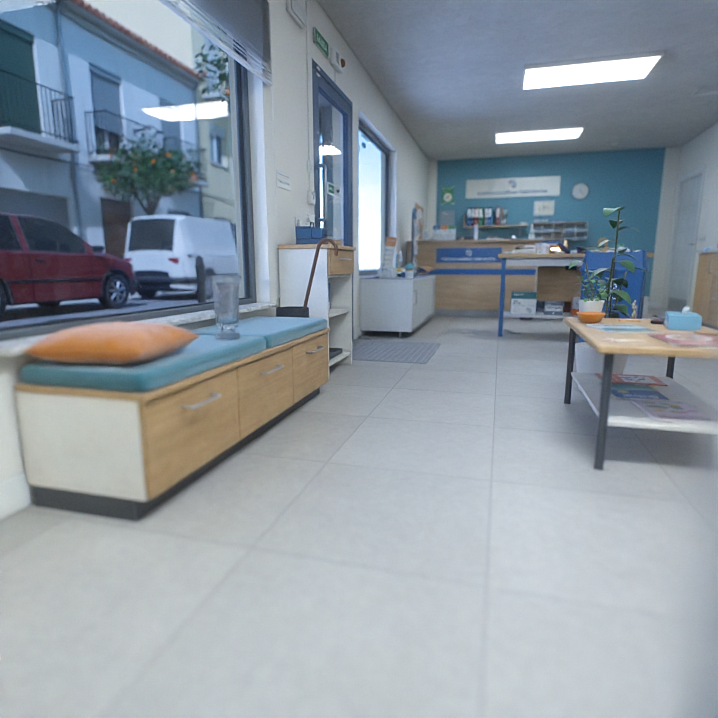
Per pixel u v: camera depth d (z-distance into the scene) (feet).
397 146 21.339
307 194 11.880
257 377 6.570
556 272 23.272
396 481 5.608
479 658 3.081
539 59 15.235
